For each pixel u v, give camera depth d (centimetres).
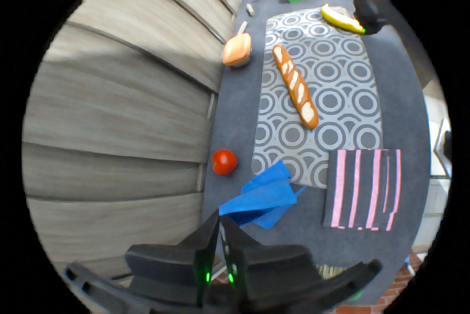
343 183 19.2
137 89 23.9
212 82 39.1
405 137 12.8
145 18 17.5
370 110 17.3
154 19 19.3
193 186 41.3
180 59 28.4
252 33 35.6
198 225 39.9
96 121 16.0
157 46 22.6
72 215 11.6
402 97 12.8
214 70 39.0
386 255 11.2
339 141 20.7
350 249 16.4
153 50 22.1
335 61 21.2
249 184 30.4
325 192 21.4
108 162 20.6
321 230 20.5
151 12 17.9
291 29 27.5
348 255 16.3
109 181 20.8
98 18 9.0
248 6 36.0
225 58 33.6
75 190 14.3
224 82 39.4
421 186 9.5
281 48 26.3
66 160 12.8
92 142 15.8
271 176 27.4
